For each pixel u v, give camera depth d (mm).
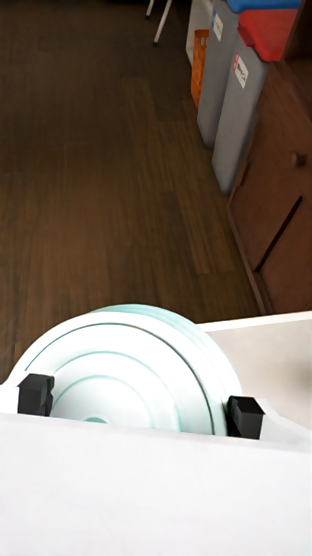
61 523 51
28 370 145
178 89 1742
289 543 53
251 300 1087
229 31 1090
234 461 71
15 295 1051
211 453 73
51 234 1188
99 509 54
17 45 1894
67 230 1201
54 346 145
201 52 1438
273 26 937
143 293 1080
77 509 54
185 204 1301
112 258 1146
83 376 135
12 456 64
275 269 951
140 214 1261
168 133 1537
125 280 1102
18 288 1065
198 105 1628
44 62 1814
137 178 1367
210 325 363
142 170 1394
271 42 885
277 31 921
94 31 2037
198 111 1543
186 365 132
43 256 1136
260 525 55
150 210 1274
